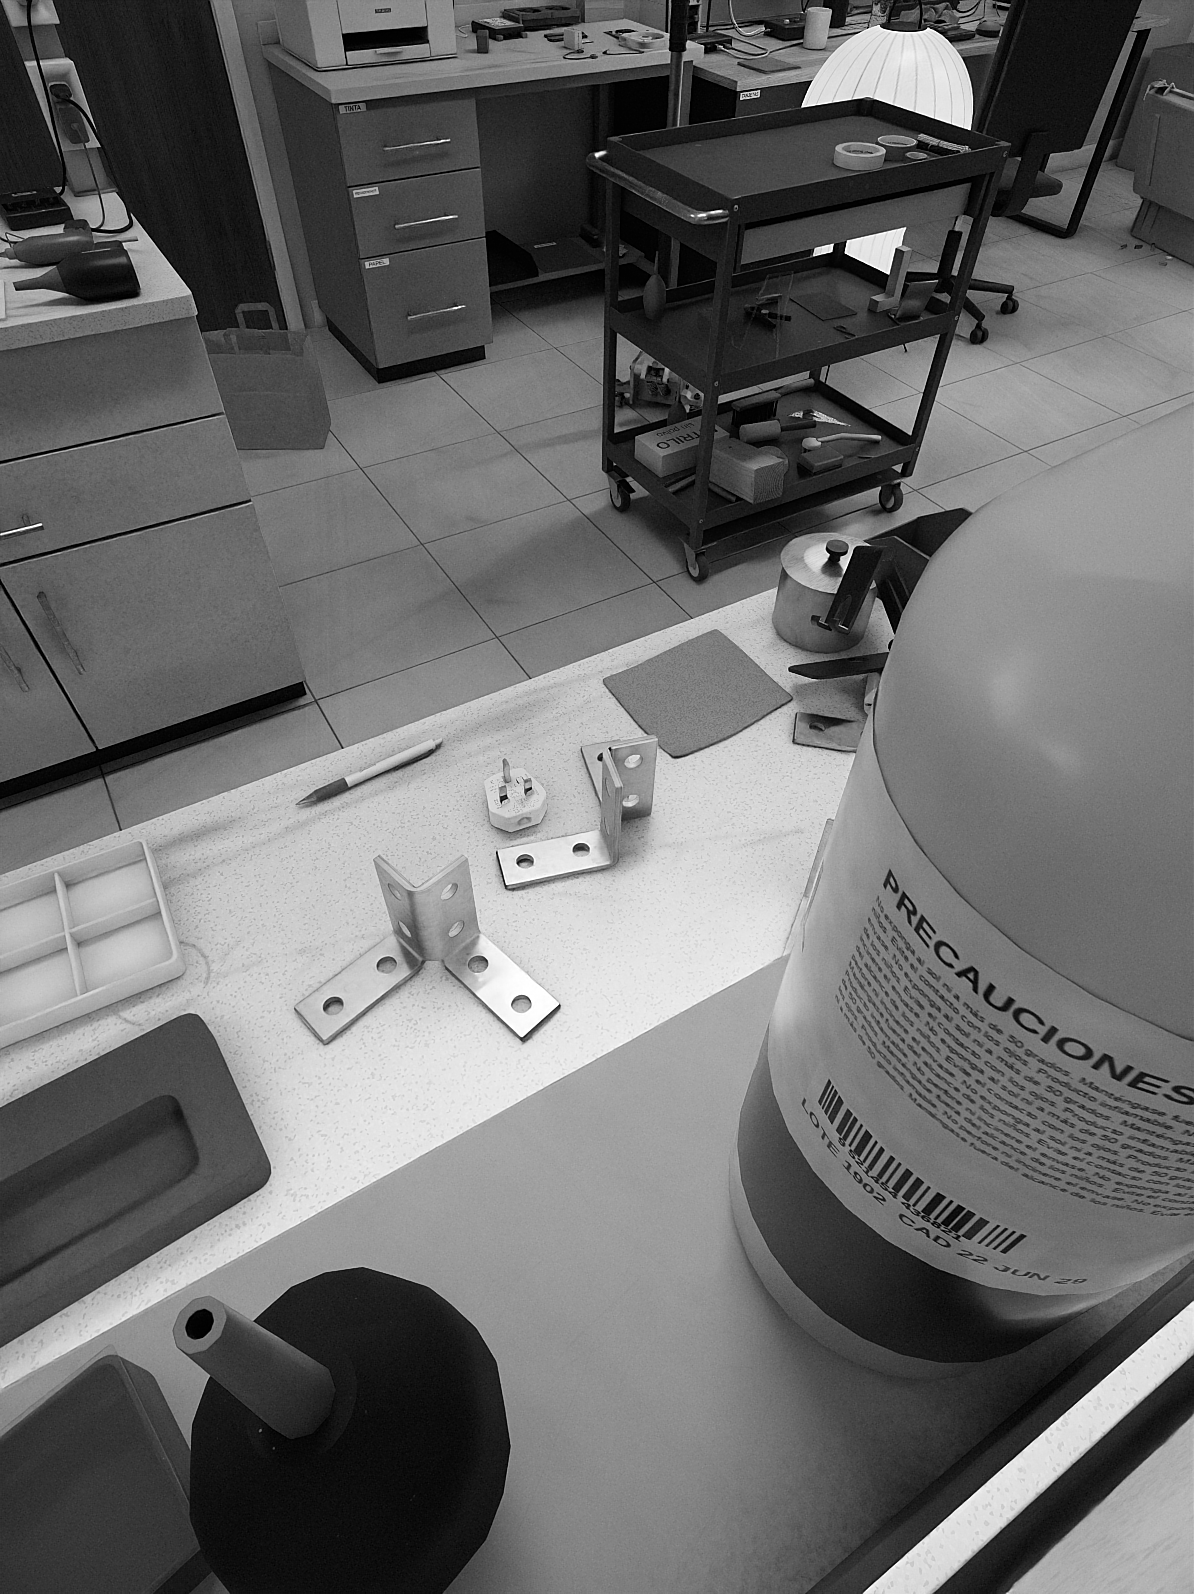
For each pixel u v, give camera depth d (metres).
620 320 2.165
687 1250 0.235
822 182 1.777
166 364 1.437
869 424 2.568
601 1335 0.222
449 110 2.611
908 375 3.167
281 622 1.845
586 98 3.330
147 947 0.692
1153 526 0.089
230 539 1.676
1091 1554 0.406
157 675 1.782
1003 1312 0.164
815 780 0.820
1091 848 0.088
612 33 2.908
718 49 3.030
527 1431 0.210
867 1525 0.200
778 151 2.007
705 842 0.771
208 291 3.118
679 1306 0.227
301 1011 0.655
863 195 1.844
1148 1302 0.221
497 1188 0.245
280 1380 0.116
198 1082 0.596
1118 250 3.974
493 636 2.207
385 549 2.441
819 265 2.441
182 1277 0.548
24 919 0.708
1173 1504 0.391
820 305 2.275
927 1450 0.208
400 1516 0.139
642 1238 0.237
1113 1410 0.460
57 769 1.865
